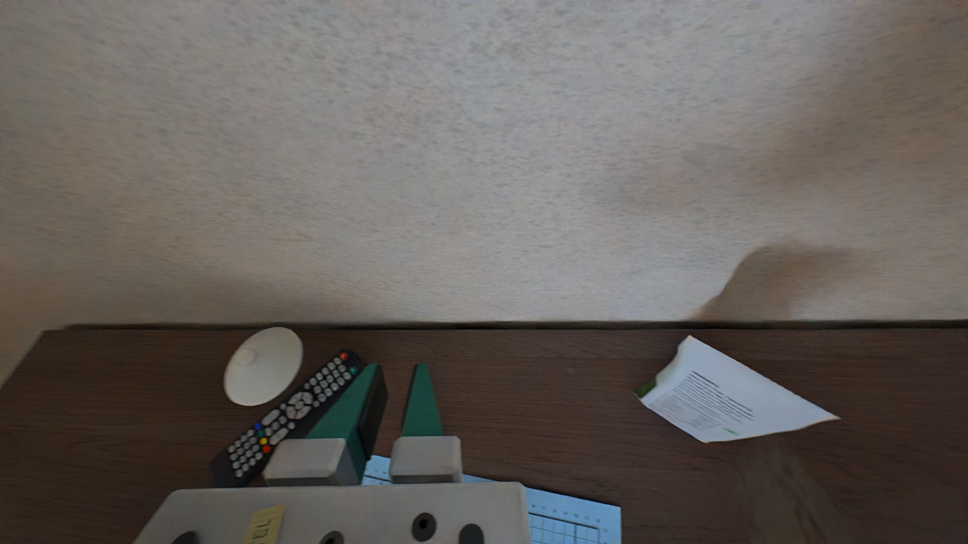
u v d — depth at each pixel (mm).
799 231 257
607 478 332
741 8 139
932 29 142
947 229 246
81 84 185
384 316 452
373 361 433
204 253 335
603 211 250
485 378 400
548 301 385
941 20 139
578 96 175
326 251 320
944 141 186
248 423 415
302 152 218
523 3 142
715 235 267
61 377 493
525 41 154
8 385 500
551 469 343
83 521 385
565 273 330
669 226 261
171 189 256
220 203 267
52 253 353
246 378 352
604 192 233
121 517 381
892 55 151
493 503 85
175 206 273
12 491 415
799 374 354
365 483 359
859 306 354
